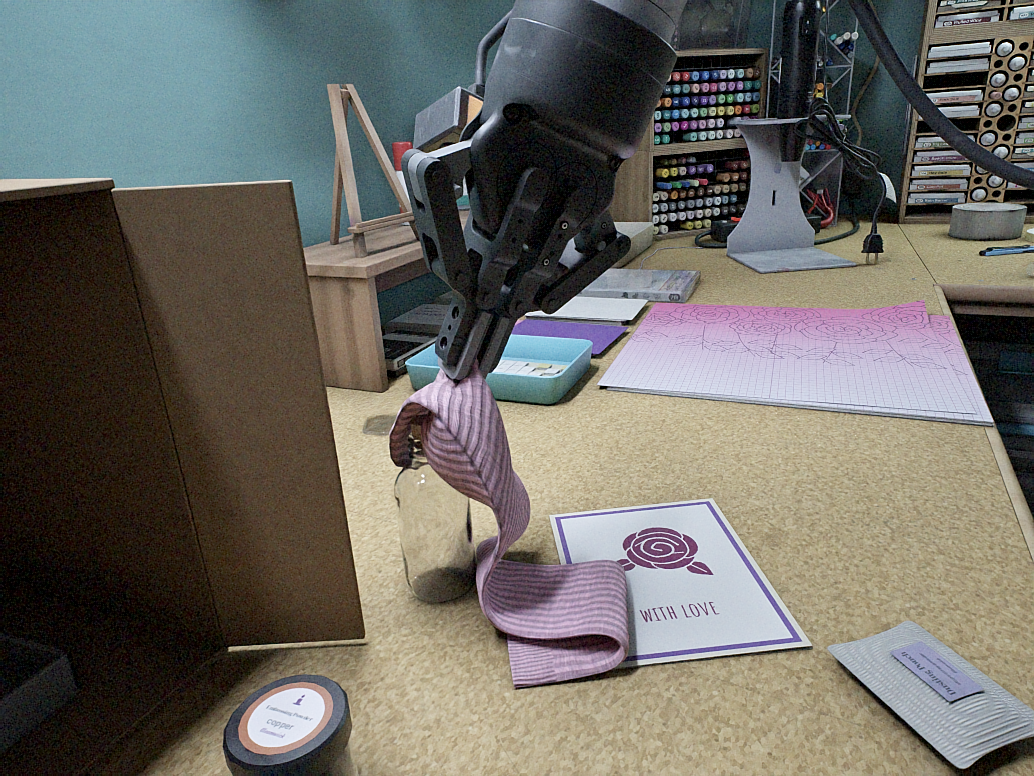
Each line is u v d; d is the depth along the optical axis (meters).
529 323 0.871
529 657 0.342
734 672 0.332
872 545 0.419
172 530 0.344
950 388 0.617
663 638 0.353
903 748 0.290
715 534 0.434
